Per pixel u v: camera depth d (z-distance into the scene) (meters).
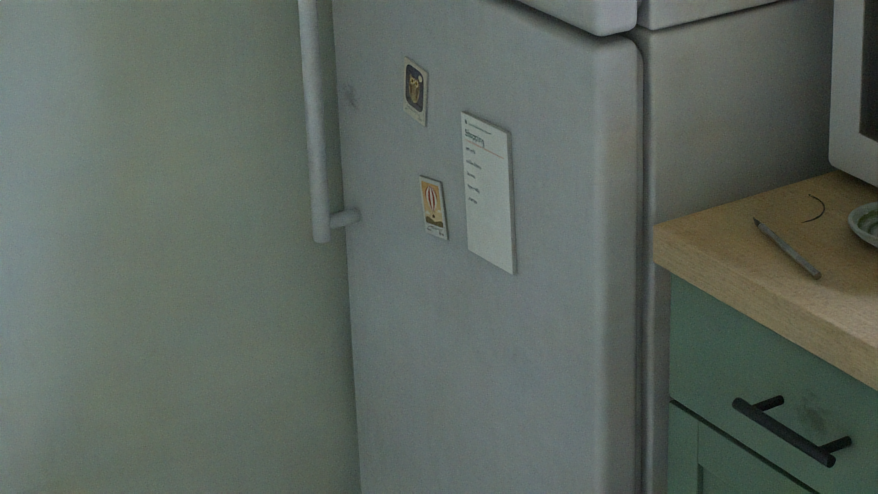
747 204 2.090
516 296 2.277
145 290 2.552
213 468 2.695
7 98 2.368
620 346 2.169
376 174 2.493
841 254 1.976
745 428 2.037
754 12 2.114
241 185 2.574
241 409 2.687
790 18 2.141
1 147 2.385
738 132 2.156
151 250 2.537
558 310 2.208
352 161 2.540
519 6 2.152
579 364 2.198
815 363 1.915
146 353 2.583
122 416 2.595
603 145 2.069
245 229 2.599
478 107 2.248
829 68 2.194
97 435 2.585
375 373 2.631
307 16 2.421
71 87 2.407
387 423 2.636
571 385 2.223
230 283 2.614
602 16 2.014
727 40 2.106
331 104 2.603
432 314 2.458
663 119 2.096
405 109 2.384
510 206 2.231
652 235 2.142
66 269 2.484
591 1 2.013
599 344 2.159
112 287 2.526
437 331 2.457
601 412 2.191
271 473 2.747
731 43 2.110
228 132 2.539
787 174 2.213
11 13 2.336
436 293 2.436
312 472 2.782
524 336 2.284
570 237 2.152
